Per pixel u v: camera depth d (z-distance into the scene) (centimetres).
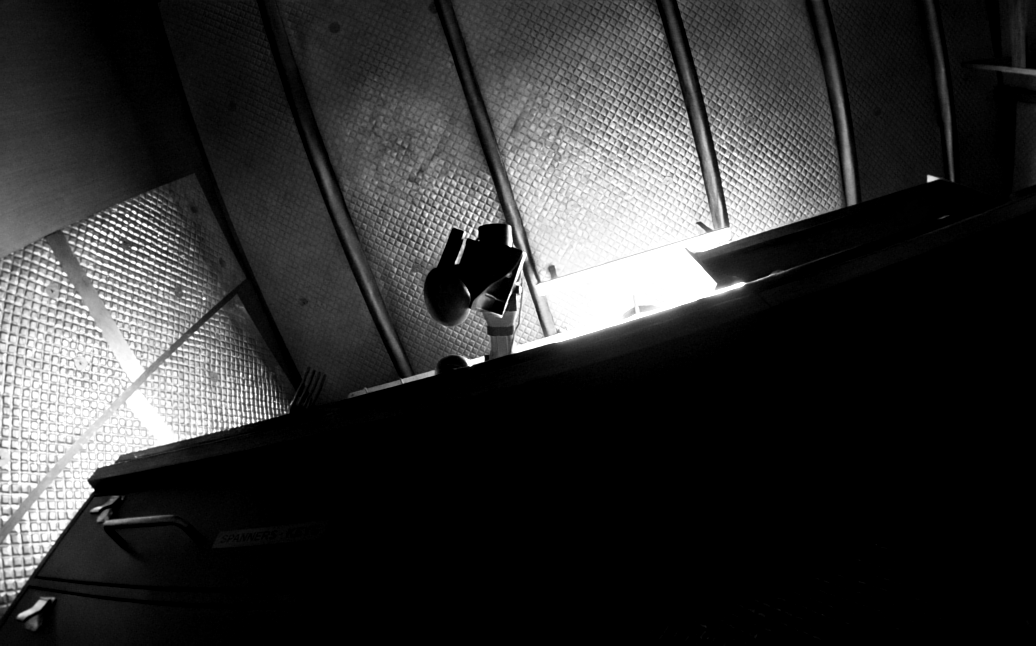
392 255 144.0
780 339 42.3
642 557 57.8
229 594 29.9
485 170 135.9
